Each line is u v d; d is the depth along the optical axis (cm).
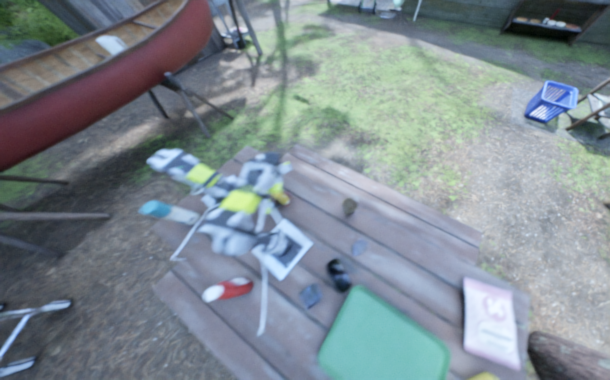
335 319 60.4
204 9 177.3
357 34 347.2
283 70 283.2
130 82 141.9
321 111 230.3
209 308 88.8
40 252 131.8
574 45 310.4
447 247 101.9
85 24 213.0
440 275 66.6
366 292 63.8
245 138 207.6
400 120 219.1
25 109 107.4
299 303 62.9
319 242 73.5
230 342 82.0
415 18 371.9
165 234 76.2
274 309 62.1
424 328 58.8
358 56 302.1
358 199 118.3
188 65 291.2
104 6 201.3
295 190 86.2
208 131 214.4
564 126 209.6
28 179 156.5
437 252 70.8
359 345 56.7
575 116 217.8
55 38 324.1
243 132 212.5
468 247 101.7
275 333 58.7
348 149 196.5
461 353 55.5
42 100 110.9
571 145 194.6
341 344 56.9
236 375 76.5
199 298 91.1
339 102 239.0
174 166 49.7
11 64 127.7
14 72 131.0
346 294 64.0
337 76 271.9
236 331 84.6
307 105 236.8
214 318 86.7
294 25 373.9
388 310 61.3
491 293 59.6
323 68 284.6
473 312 56.8
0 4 351.4
